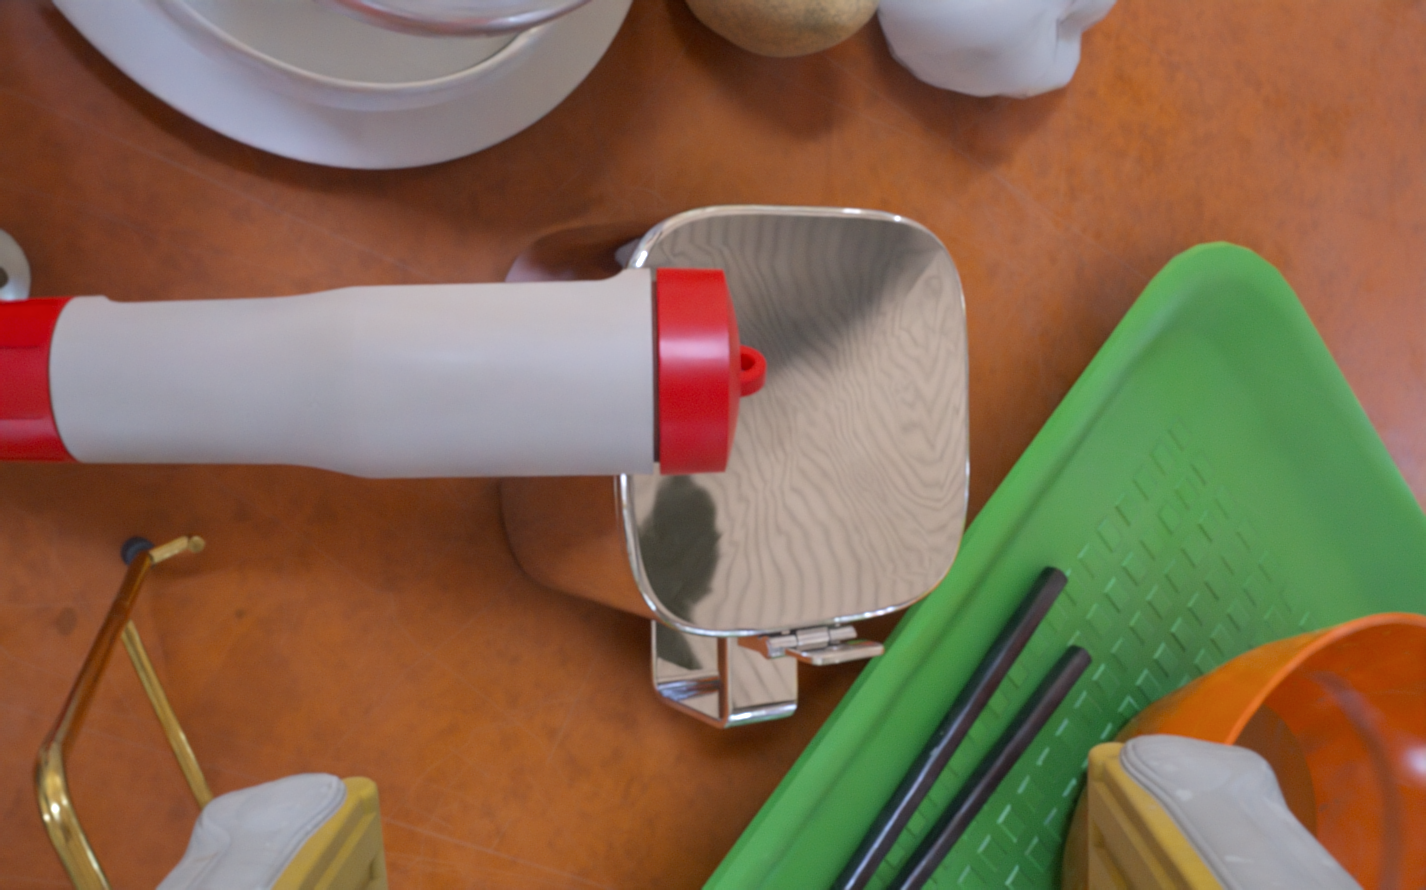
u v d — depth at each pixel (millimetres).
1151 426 441
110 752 291
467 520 330
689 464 246
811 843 380
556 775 345
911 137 392
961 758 406
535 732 342
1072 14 376
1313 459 474
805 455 294
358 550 317
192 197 294
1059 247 424
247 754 306
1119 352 406
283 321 237
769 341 288
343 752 317
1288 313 446
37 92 278
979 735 409
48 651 284
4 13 274
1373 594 504
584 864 351
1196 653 458
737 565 288
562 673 345
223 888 93
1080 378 402
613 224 304
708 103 358
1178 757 105
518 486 319
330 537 313
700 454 243
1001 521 386
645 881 360
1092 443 428
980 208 407
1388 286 510
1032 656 420
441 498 326
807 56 373
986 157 407
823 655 284
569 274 297
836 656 285
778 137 369
